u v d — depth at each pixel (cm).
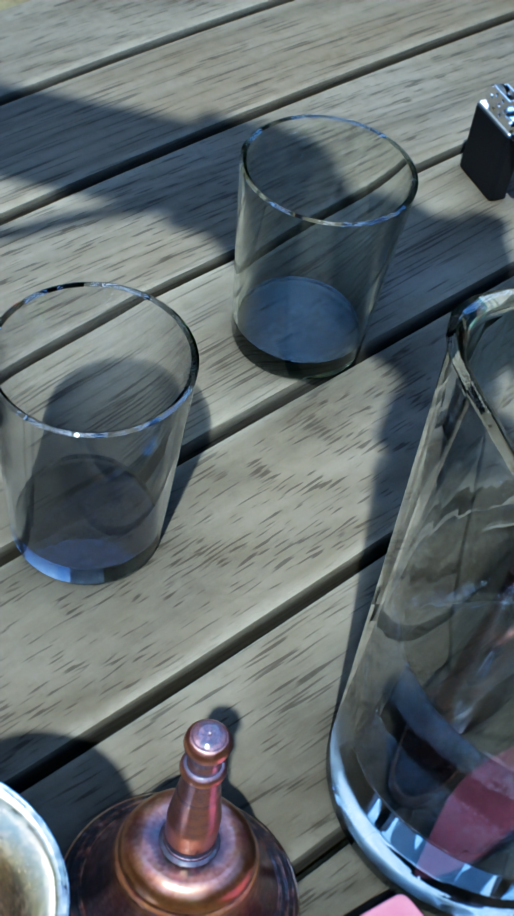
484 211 63.7
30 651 45.4
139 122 65.0
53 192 61.1
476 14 76.0
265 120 66.4
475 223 63.0
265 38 71.3
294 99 68.7
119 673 45.3
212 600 47.7
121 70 67.8
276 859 40.3
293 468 52.0
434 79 70.8
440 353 57.1
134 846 35.8
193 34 71.7
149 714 44.4
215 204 61.7
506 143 61.4
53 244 58.6
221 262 59.9
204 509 50.2
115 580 47.7
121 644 46.0
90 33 69.7
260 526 50.0
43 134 63.6
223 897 35.4
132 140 64.0
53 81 67.0
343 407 54.4
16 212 60.2
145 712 46.0
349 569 50.2
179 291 57.5
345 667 46.5
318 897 40.8
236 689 45.4
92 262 58.2
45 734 43.4
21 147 62.7
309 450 52.7
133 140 64.0
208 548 49.1
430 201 63.6
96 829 40.3
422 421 54.4
